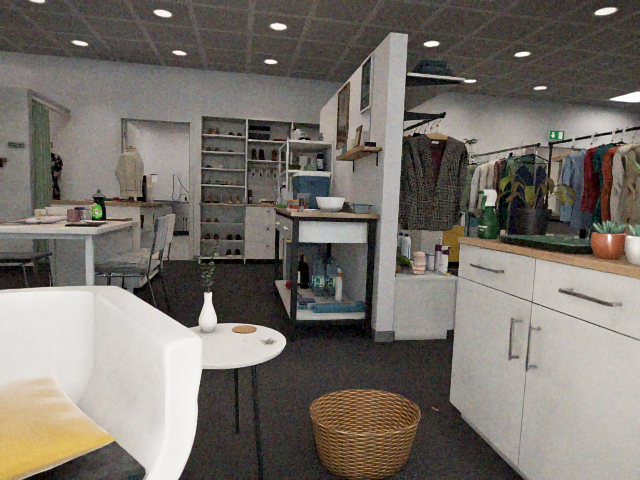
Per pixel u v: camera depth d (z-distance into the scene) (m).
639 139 7.728
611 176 3.283
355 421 1.730
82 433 0.834
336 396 1.710
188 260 6.452
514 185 1.919
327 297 3.573
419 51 5.169
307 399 2.060
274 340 1.533
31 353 1.125
